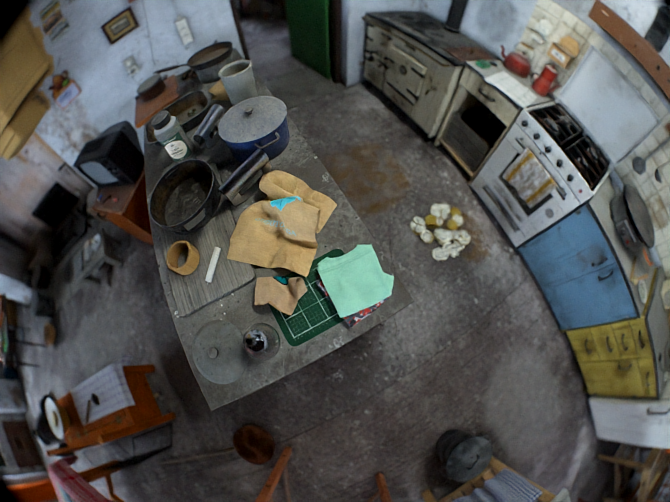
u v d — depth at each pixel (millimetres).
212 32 1047
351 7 1321
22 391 881
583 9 412
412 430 1266
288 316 615
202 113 791
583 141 971
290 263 634
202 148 793
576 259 1106
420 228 1642
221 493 1059
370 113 2020
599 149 925
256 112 662
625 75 476
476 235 1667
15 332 1146
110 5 387
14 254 1029
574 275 1158
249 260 637
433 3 1337
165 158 784
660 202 626
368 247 660
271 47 2496
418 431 1263
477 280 1565
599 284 975
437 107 1533
